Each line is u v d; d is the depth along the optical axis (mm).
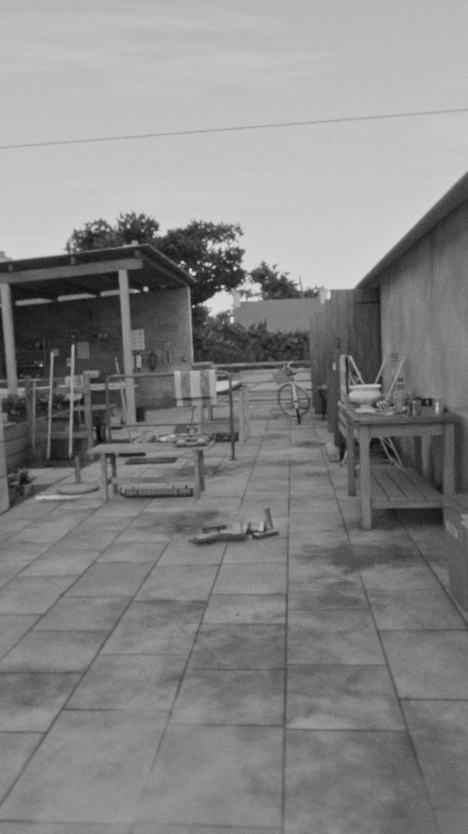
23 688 2372
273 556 3785
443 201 3528
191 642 2693
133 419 10760
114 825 1652
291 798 1724
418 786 1749
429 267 5008
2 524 4831
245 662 2497
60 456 7854
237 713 2144
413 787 1746
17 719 2166
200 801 1728
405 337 6167
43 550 4112
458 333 4209
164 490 5497
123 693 2305
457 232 4147
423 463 5509
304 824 1627
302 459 7160
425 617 2838
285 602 3083
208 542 4086
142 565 3726
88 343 15517
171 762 1900
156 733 2050
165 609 3058
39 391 7614
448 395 4538
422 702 2161
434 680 2300
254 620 2887
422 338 5370
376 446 7874
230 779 1812
